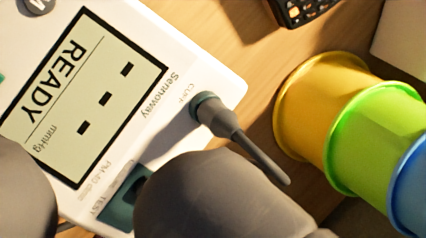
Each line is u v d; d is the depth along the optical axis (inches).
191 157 2.78
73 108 16.02
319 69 21.83
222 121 15.80
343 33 22.35
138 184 16.84
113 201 16.88
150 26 15.96
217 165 2.72
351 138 19.53
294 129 21.74
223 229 2.52
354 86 20.58
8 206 2.62
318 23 21.70
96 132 16.25
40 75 15.72
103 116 16.19
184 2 19.20
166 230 2.62
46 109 15.91
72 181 16.41
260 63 21.31
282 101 22.15
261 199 2.60
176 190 2.66
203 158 2.76
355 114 19.76
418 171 17.56
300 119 21.40
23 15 15.40
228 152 2.85
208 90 16.87
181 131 17.01
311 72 21.87
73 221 16.72
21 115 15.84
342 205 26.67
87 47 15.77
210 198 2.60
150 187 2.76
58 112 15.98
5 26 15.38
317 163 21.29
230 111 16.01
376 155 18.67
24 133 15.94
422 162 17.58
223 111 15.93
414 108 19.16
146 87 16.22
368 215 25.71
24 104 15.80
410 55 21.23
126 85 16.13
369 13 22.50
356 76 21.09
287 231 2.49
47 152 16.14
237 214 2.55
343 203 26.69
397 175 17.83
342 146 19.79
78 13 15.57
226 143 22.03
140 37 15.98
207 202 2.59
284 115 22.13
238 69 21.02
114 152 16.47
